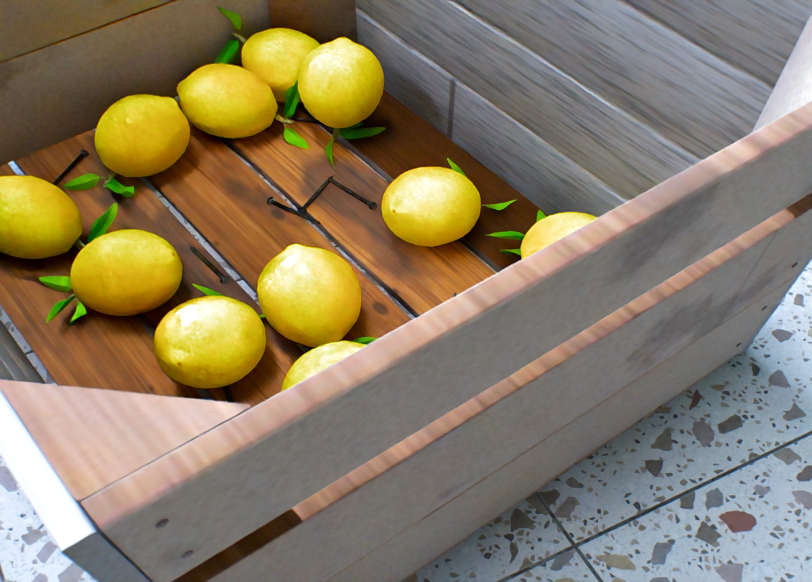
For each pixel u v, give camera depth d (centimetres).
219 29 73.6
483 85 65.5
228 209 68.0
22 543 52.2
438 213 60.4
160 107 66.3
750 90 46.0
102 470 23.9
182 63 74.0
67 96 69.7
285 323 55.9
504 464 43.6
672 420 57.5
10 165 72.4
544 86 59.7
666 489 54.4
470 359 29.5
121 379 58.3
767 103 45.3
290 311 55.3
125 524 23.3
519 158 67.5
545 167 65.4
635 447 56.2
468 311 27.2
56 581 50.8
